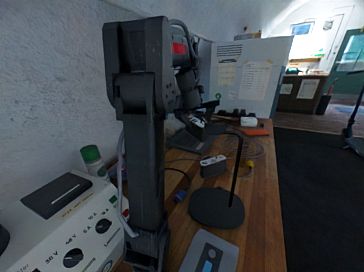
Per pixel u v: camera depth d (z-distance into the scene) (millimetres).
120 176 232
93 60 512
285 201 1414
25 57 372
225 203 440
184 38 306
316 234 1135
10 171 435
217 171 566
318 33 4507
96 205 317
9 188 444
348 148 2226
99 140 668
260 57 1082
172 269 309
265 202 451
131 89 187
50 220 276
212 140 801
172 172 593
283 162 1966
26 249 232
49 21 378
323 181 1632
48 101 451
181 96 443
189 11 836
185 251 339
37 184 498
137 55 201
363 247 1046
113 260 305
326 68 4759
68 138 549
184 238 364
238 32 1997
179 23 232
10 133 401
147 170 215
